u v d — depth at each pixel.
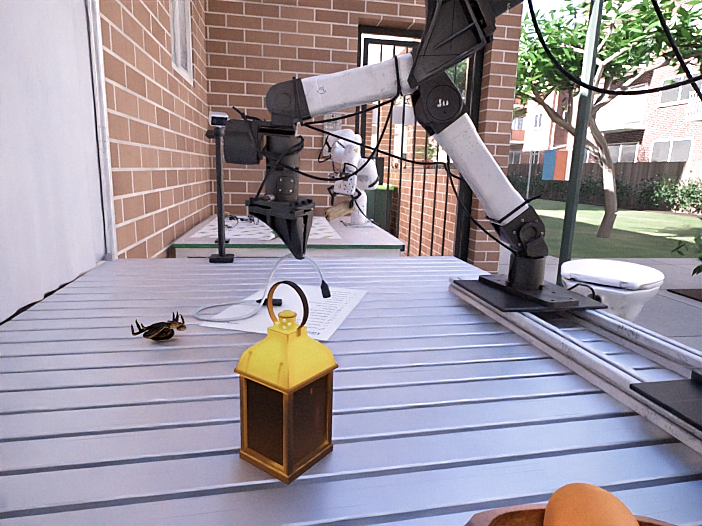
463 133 0.751
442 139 0.757
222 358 0.594
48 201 0.856
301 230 0.774
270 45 3.180
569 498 0.265
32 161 0.813
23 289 0.776
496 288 0.860
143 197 1.690
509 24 3.430
